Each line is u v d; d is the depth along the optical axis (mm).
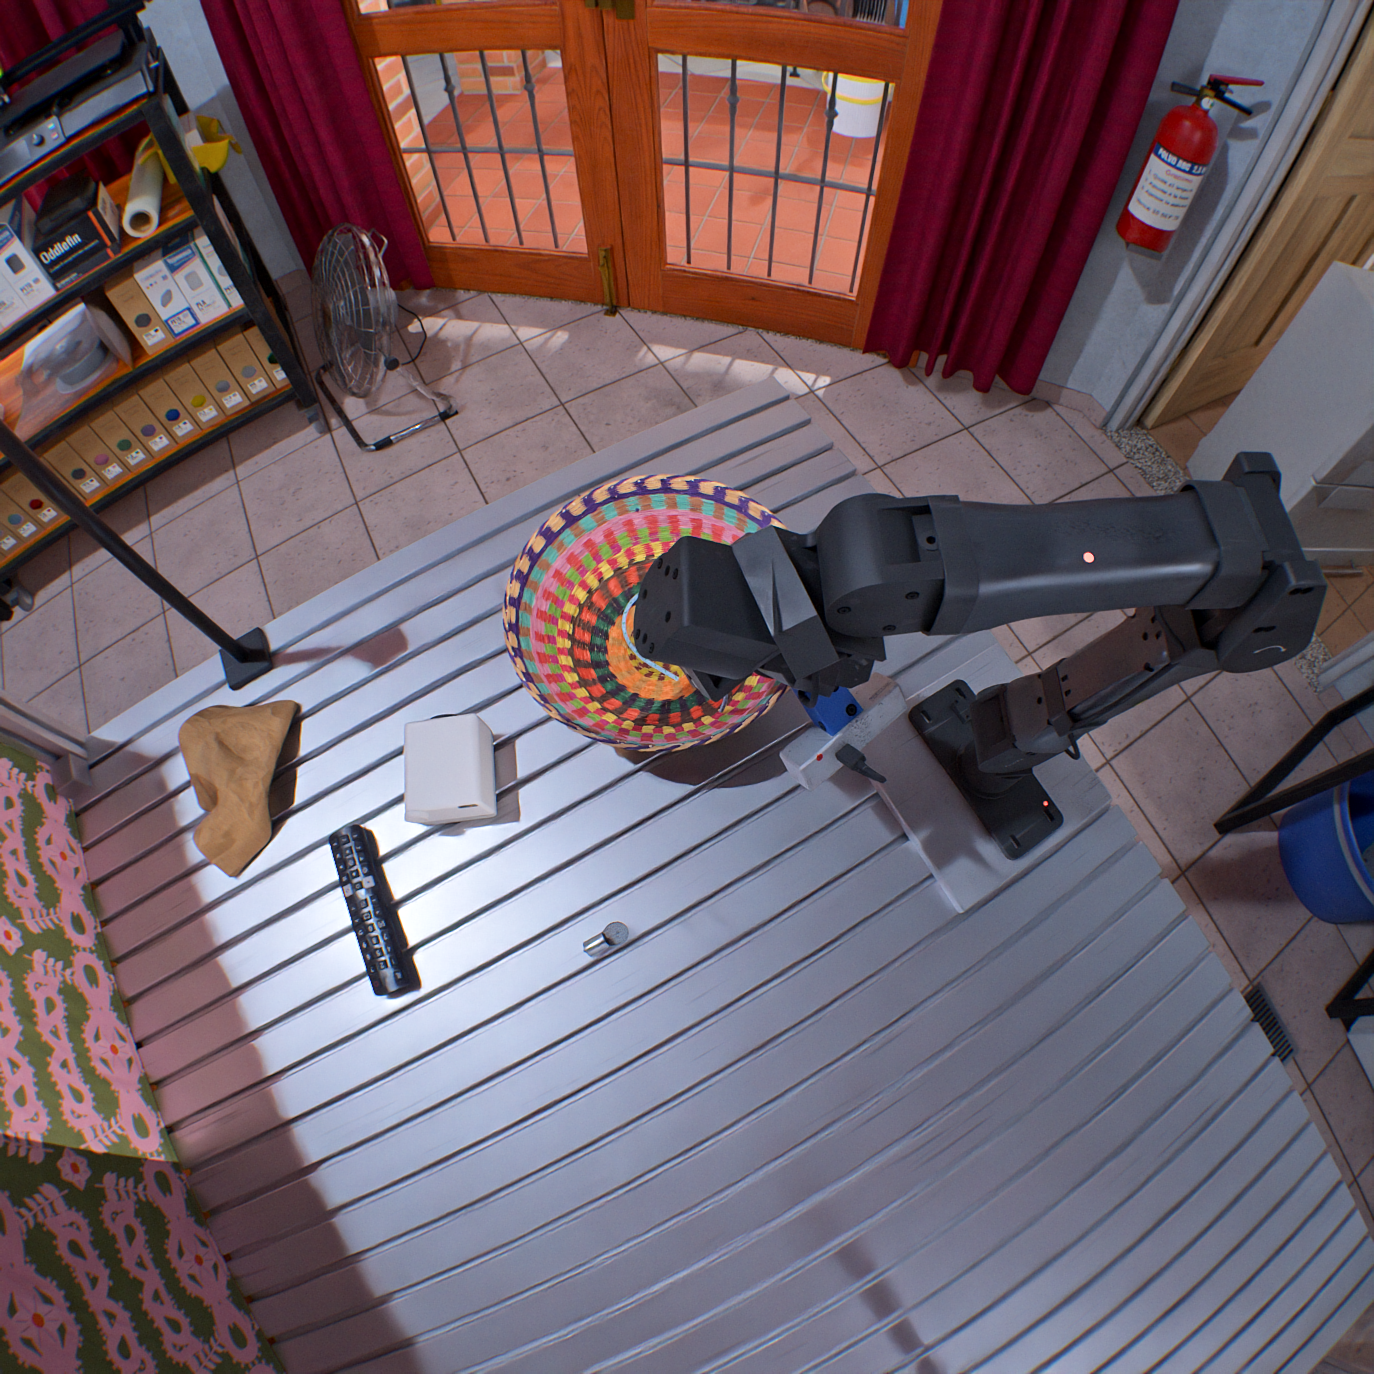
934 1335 547
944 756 739
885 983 681
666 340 1997
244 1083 633
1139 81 979
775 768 763
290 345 1781
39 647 1649
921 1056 654
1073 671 534
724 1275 577
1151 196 1182
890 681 494
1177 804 1486
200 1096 625
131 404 1497
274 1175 599
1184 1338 529
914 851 730
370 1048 654
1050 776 740
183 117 1268
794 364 1960
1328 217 1277
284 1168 603
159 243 1200
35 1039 500
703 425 935
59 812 707
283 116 1429
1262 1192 576
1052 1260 575
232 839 692
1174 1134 610
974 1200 598
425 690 804
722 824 742
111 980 659
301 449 1871
